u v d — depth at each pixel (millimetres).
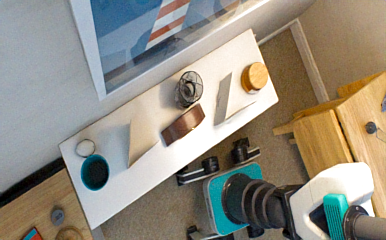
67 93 665
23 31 362
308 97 2213
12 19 330
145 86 1120
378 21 1601
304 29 2117
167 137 1162
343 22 1803
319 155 1611
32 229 1302
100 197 1136
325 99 2153
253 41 1316
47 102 640
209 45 1138
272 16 1413
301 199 1018
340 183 847
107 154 1152
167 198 1944
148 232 1903
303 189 1000
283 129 1995
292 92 2189
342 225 815
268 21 1481
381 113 1452
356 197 828
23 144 834
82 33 364
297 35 2179
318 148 1597
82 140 1113
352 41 1792
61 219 1321
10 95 501
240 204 1394
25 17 341
